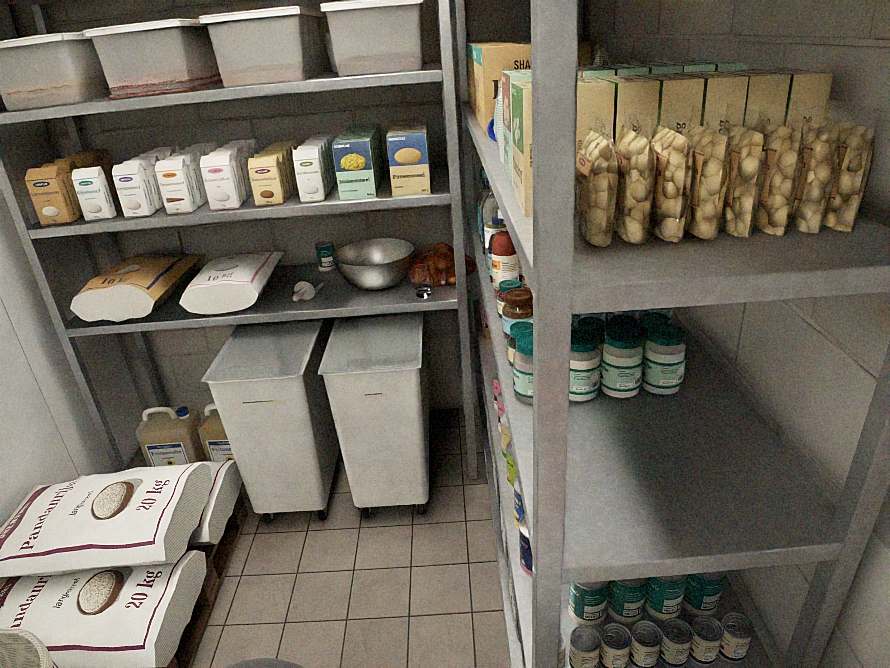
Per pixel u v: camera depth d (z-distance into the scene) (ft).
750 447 3.131
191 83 5.920
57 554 5.353
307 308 6.824
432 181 6.766
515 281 4.661
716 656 3.384
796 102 2.266
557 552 2.463
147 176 6.336
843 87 2.548
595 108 2.441
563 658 3.367
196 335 8.764
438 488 7.815
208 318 6.778
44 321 7.061
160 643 5.002
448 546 6.914
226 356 6.810
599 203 2.162
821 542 2.525
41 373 6.942
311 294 7.014
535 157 1.763
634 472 3.030
